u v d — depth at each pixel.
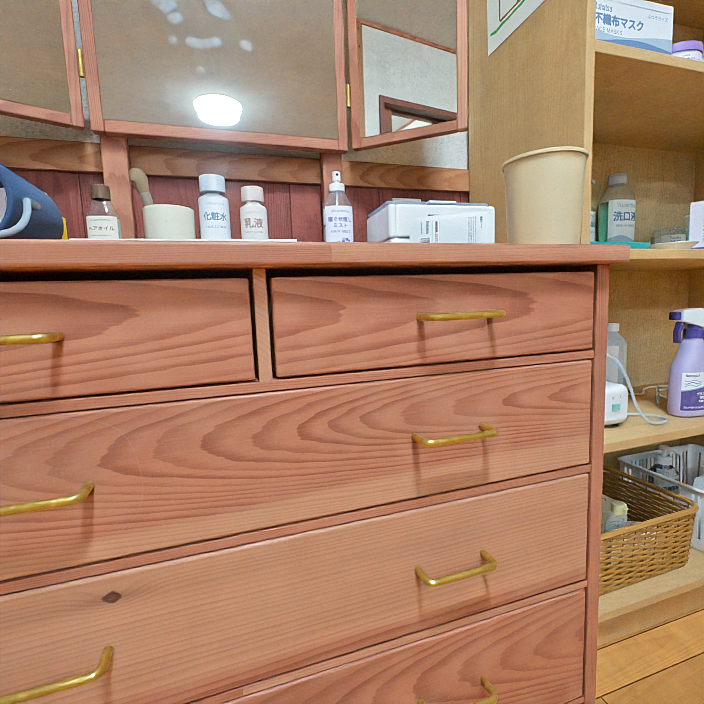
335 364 0.460
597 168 1.055
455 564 0.538
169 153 0.757
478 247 0.478
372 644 0.511
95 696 0.415
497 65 0.832
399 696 0.531
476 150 0.916
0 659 0.386
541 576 0.587
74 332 0.379
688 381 0.853
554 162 0.537
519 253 0.496
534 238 0.561
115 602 0.413
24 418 0.375
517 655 0.587
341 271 0.521
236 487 0.439
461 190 0.950
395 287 0.474
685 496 0.959
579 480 0.591
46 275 0.422
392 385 0.485
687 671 0.759
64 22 0.642
